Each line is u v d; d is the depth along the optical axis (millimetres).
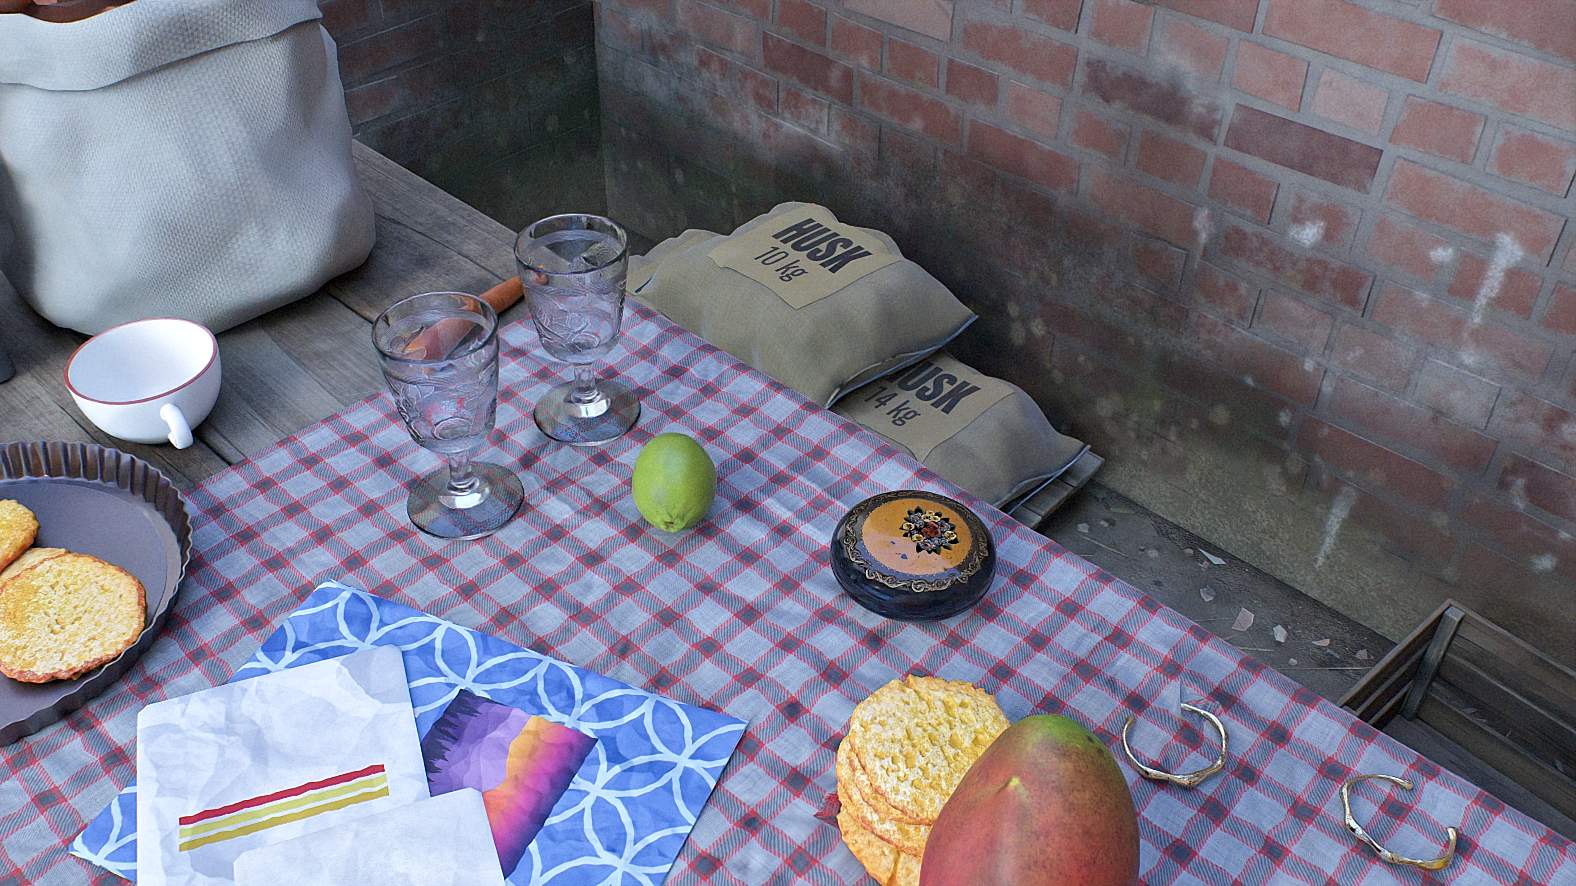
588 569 925
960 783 682
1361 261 1962
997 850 637
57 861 748
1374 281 1962
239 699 831
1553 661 1885
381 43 2558
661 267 2369
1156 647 878
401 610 891
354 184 1134
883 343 2236
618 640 877
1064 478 2377
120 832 760
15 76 975
